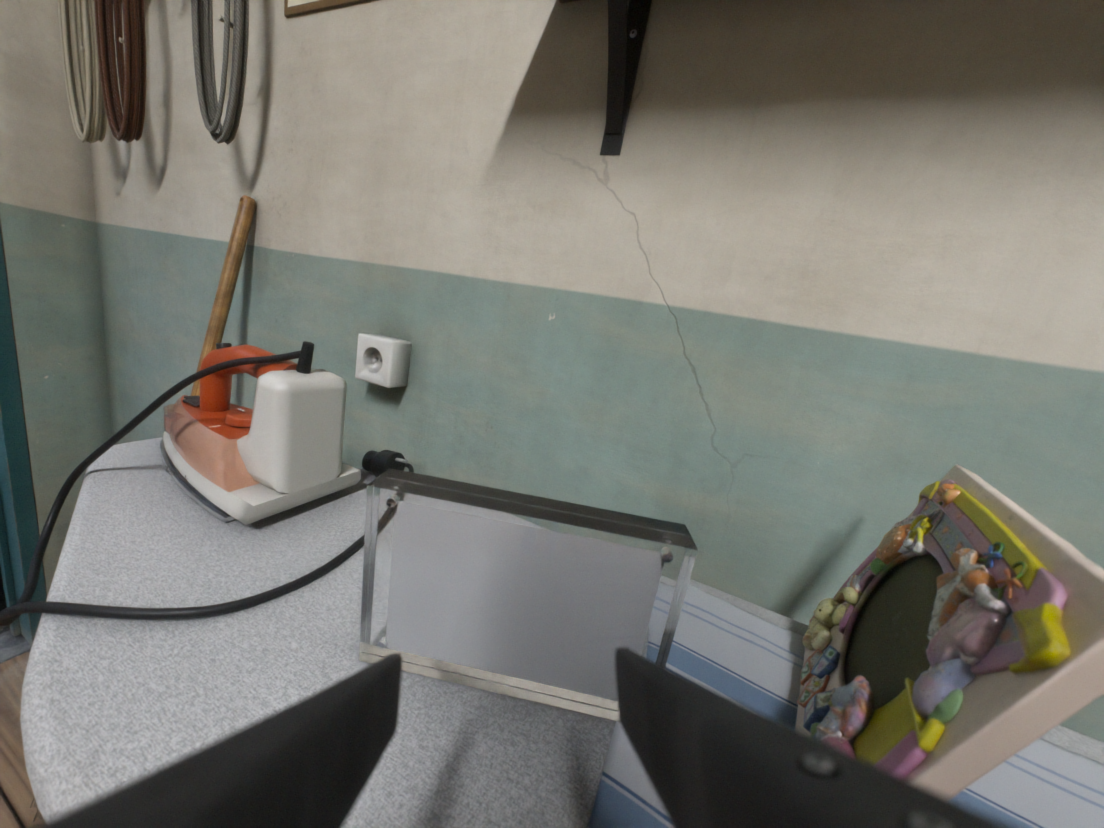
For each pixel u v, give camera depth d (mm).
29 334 906
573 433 507
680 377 443
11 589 1041
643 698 74
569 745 211
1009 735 122
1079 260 307
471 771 191
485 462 571
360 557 329
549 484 532
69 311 953
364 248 612
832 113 358
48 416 966
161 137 796
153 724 186
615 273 458
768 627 334
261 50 649
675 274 431
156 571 276
